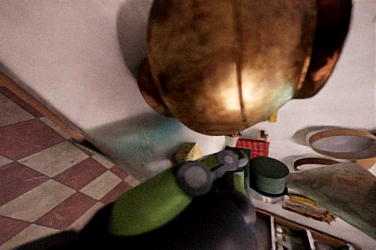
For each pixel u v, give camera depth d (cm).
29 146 53.9
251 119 6.7
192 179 5.6
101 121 7.9
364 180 18.0
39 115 56.1
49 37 5.9
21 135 52.0
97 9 7.6
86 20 7.1
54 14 6.0
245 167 27.2
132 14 9.6
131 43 9.6
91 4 7.3
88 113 7.3
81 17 6.9
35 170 55.5
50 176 59.5
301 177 24.0
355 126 52.7
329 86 47.8
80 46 6.9
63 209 63.7
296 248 134.6
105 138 8.2
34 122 54.9
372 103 45.4
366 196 16.9
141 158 10.7
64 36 6.4
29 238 54.4
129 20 9.4
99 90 7.8
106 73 8.1
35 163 55.4
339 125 55.2
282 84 5.2
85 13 7.1
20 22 5.2
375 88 42.5
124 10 9.1
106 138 8.2
